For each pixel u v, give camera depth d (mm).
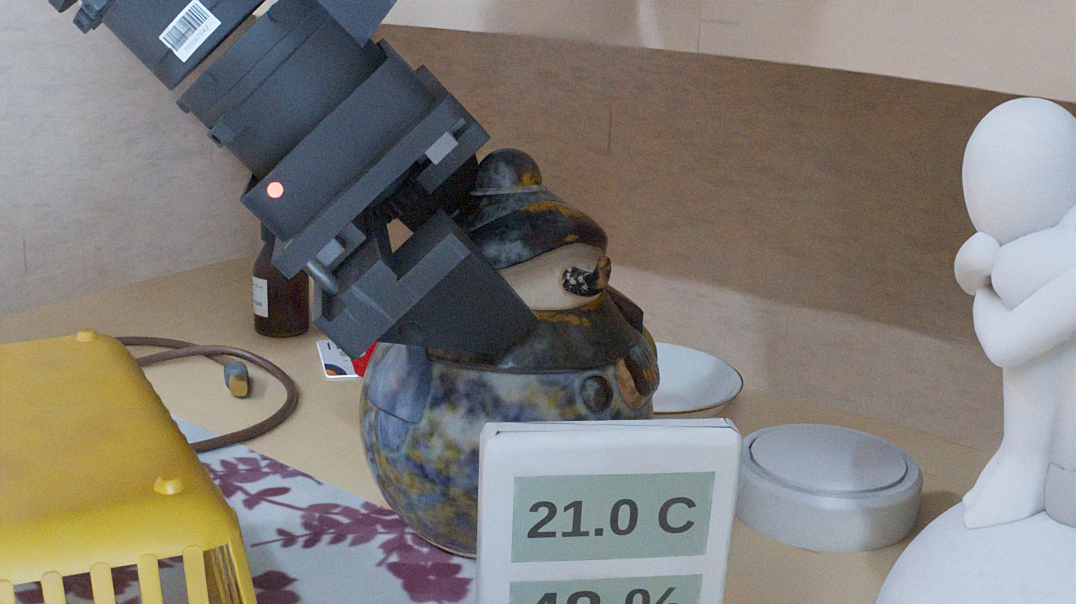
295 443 483
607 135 591
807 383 555
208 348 564
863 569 400
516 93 619
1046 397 244
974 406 507
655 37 412
